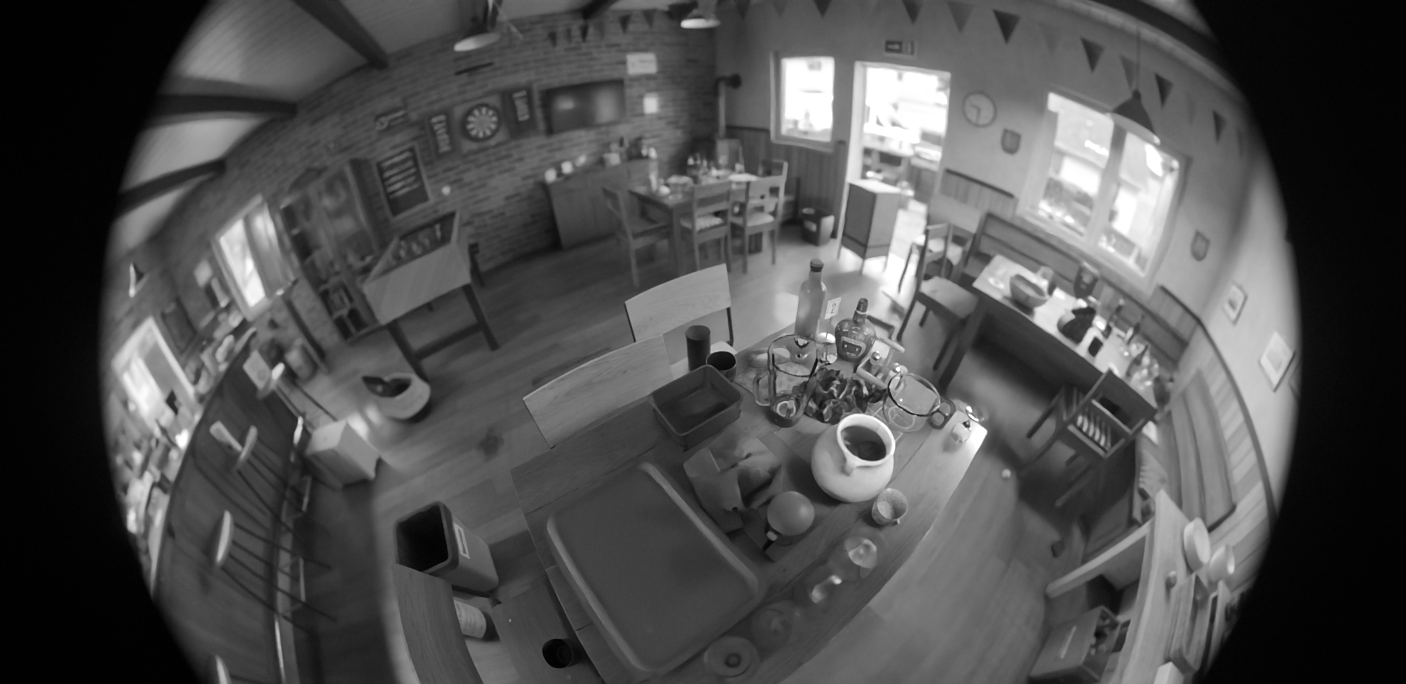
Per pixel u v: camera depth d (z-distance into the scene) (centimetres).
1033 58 105.1
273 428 118.4
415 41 163.2
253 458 85.3
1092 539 79.5
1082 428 96.0
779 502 62.5
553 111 302.8
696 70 368.3
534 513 71.8
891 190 256.8
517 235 365.9
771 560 62.8
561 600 55.9
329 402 195.9
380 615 84.1
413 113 214.0
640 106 361.9
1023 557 97.2
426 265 175.9
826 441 70.1
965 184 216.7
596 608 54.3
